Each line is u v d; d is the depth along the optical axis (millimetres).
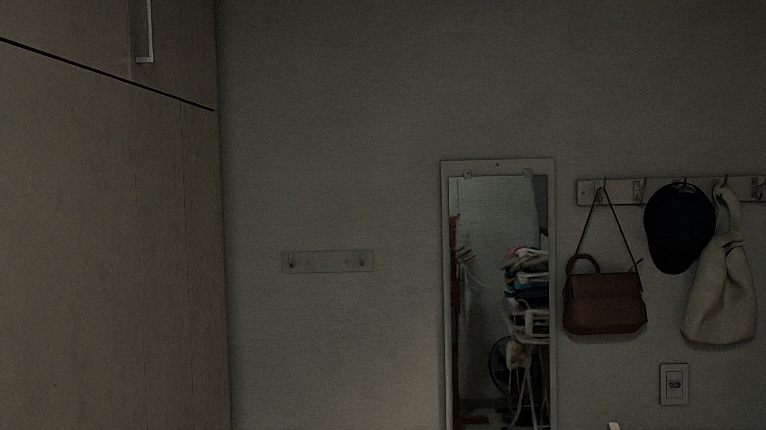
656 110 2048
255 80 2053
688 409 2103
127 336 1296
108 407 1202
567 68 2043
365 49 2045
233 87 2055
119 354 1256
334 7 2038
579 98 2048
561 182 2064
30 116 963
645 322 1999
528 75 2045
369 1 2036
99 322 1173
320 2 2037
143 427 1367
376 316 2094
